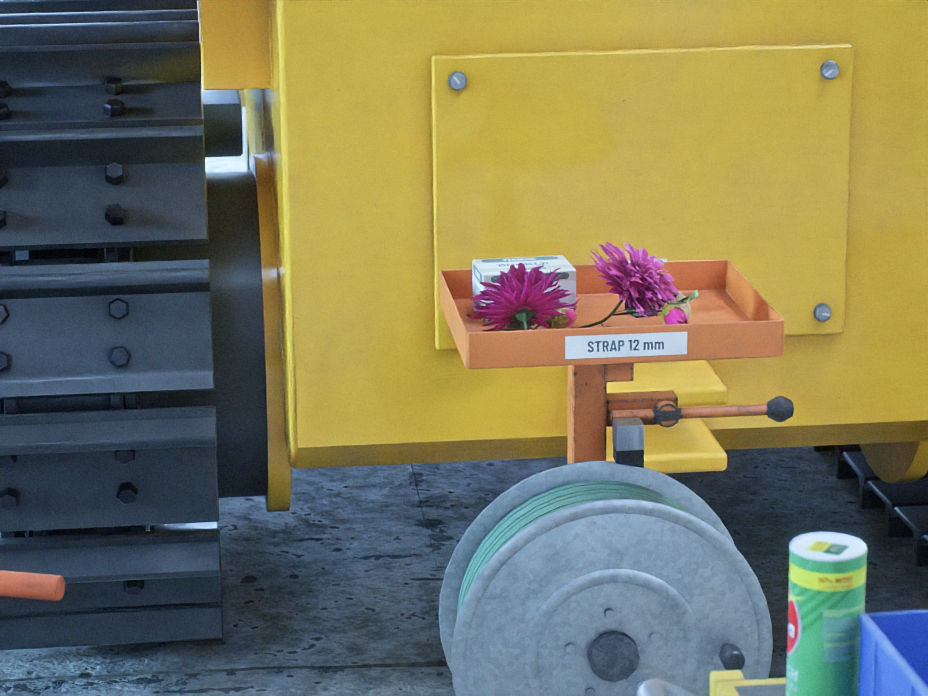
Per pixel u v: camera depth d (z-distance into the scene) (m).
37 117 4.252
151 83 4.363
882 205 4.066
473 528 3.531
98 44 4.341
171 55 4.349
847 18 3.977
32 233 4.099
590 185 3.984
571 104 3.946
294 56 3.899
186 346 4.098
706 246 4.032
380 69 3.919
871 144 4.037
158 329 4.094
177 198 4.154
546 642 3.411
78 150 4.146
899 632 2.168
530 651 3.408
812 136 4.002
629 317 3.429
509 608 3.392
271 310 4.276
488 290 3.314
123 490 4.135
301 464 4.186
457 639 3.392
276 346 4.275
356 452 4.129
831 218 4.042
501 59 3.915
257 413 4.336
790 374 4.126
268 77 4.206
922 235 4.087
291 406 4.053
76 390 4.067
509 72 3.922
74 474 4.133
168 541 4.209
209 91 6.601
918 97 4.024
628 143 3.973
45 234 4.098
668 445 3.989
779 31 3.971
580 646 3.418
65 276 4.018
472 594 3.377
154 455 4.133
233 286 4.310
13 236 4.091
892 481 4.684
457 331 3.292
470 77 3.917
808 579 2.153
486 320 3.401
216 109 6.417
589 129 3.960
